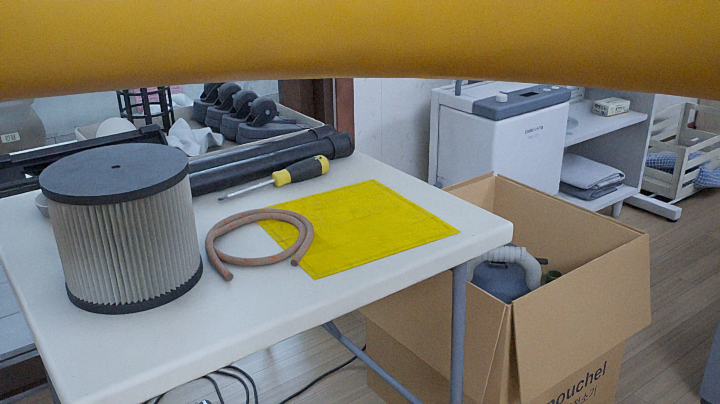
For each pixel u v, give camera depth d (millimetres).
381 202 985
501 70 254
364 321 1749
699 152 2737
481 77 264
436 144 1809
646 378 1521
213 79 268
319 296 751
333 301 752
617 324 1220
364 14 241
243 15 241
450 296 1135
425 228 903
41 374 1530
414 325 1218
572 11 224
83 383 620
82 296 733
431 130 1808
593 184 2149
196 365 663
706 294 1840
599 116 2122
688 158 2393
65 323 711
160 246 720
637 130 2184
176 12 236
